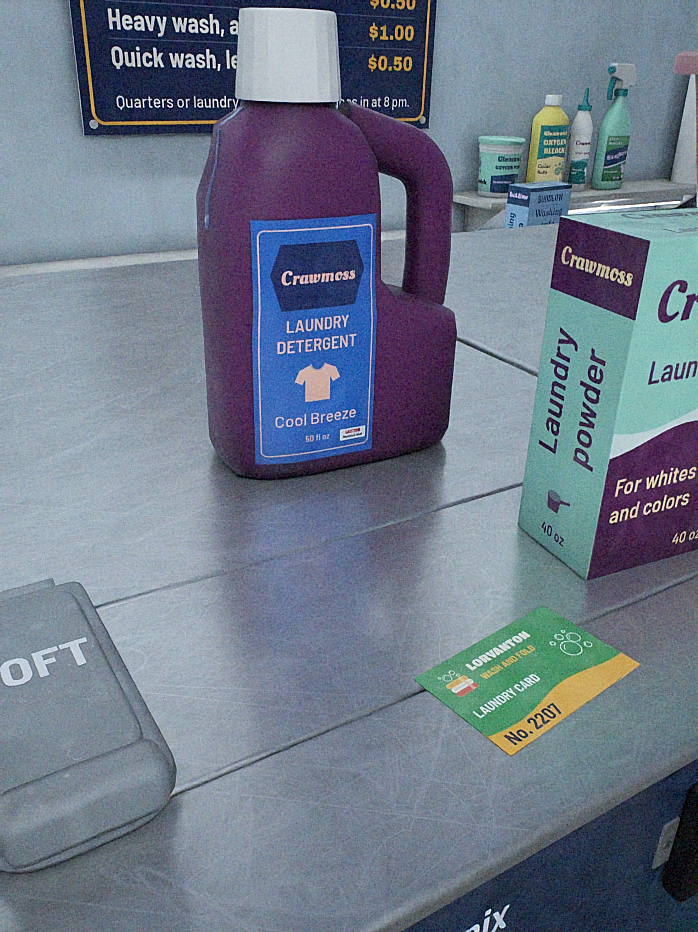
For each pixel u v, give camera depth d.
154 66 1.553
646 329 0.357
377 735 0.316
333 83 0.429
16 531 0.441
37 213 1.566
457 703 0.332
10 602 0.363
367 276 0.463
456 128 1.978
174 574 0.409
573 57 2.075
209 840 0.272
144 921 0.246
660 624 0.384
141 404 0.603
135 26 1.509
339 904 0.253
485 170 1.965
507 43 1.958
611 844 0.321
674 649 0.368
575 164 2.085
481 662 0.355
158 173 1.654
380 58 1.785
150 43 1.534
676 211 0.405
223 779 0.295
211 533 0.445
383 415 0.507
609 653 0.363
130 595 0.393
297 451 0.489
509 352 0.734
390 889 0.258
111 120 1.552
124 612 0.380
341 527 0.454
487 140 1.928
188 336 0.749
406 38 1.798
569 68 2.082
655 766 0.307
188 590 0.397
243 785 0.293
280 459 0.488
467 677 0.346
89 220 1.621
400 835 0.276
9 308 0.813
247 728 0.317
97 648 0.331
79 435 0.552
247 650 0.359
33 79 1.474
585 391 0.389
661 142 2.356
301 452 0.491
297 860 0.266
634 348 0.359
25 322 0.773
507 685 0.342
